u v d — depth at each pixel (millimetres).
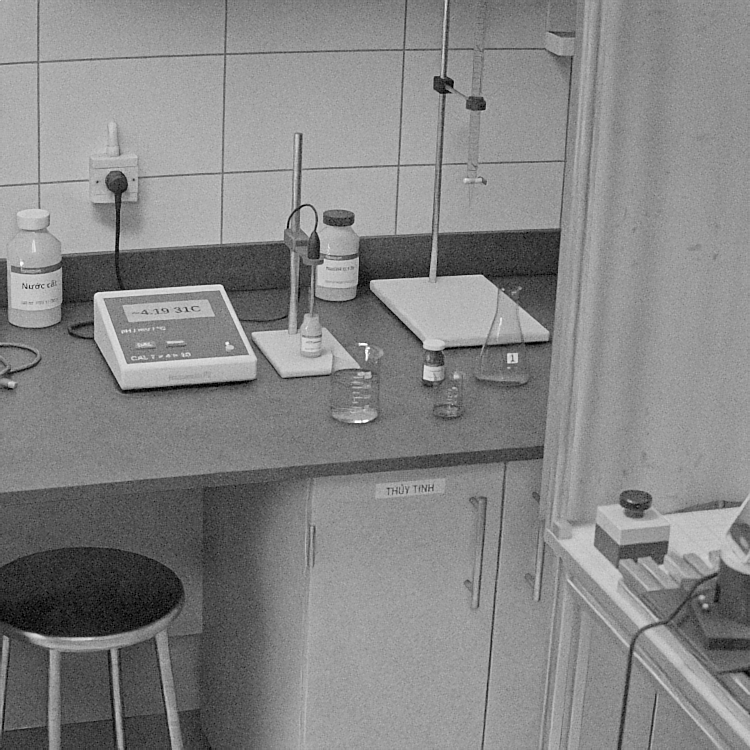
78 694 3521
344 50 3125
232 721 3286
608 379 2384
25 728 3521
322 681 2817
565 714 2528
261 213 3213
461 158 3268
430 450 2658
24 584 2882
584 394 2389
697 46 2221
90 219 3134
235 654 3214
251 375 2849
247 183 3183
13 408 2749
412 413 2777
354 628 2792
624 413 2428
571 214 2259
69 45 2994
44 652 3464
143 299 2944
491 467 2739
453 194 3294
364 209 3261
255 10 3053
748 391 2468
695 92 2247
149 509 3311
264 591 2984
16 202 3085
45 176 3080
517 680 2914
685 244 2332
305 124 3165
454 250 3323
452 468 2722
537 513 2794
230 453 2625
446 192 3289
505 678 2906
